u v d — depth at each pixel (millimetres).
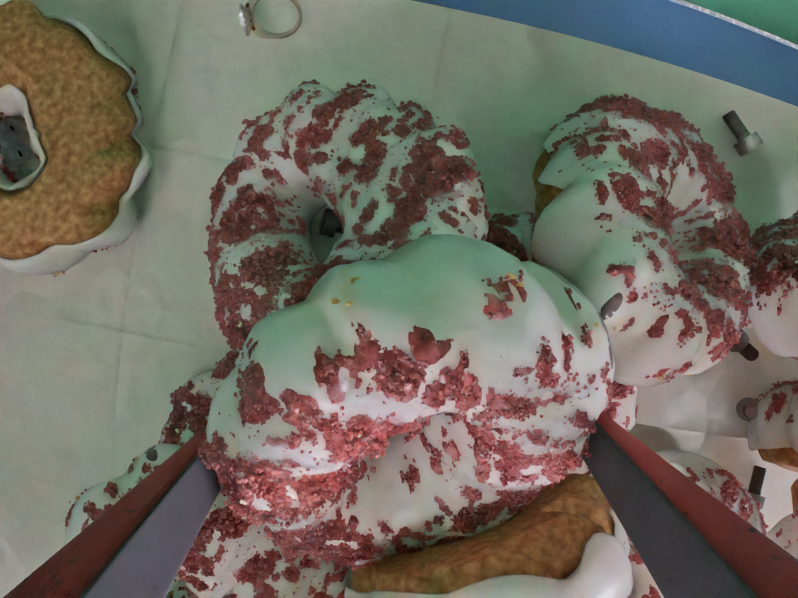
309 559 120
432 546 113
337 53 166
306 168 134
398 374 73
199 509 91
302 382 77
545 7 167
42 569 57
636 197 111
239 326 121
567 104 170
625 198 110
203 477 94
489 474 97
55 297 171
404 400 76
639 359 114
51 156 133
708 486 142
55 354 173
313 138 126
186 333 173
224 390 94
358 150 120
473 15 166
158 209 169
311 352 78
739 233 139
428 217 107
